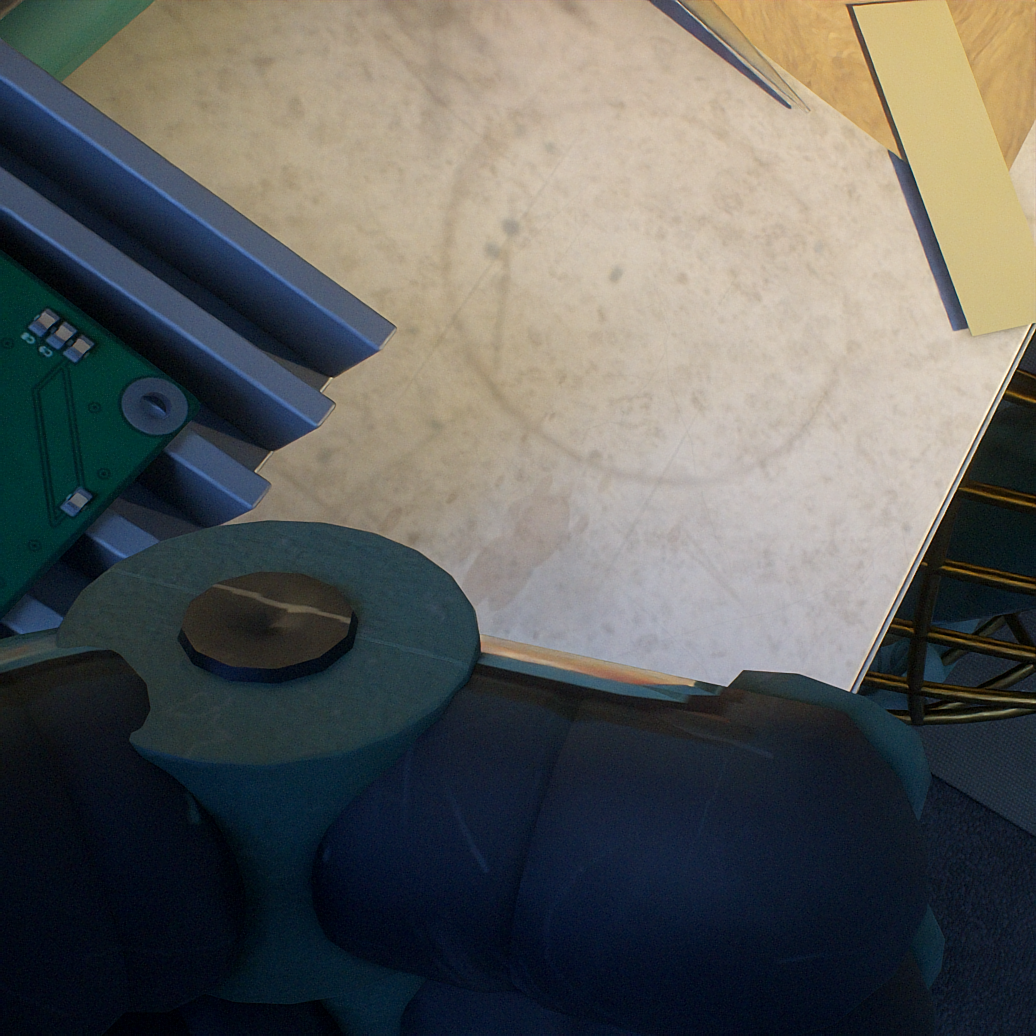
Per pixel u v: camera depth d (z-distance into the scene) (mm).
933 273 307
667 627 268
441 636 51
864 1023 57
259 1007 59
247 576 53
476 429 260
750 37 297
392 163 262
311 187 255
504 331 265
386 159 262
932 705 982
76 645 51
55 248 168
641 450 272
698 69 292
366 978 55
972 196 313
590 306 273
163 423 168
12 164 181
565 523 264
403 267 260
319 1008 60
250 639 50
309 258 253
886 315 301
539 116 276
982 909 1271
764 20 299
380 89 264
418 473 254
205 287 187
